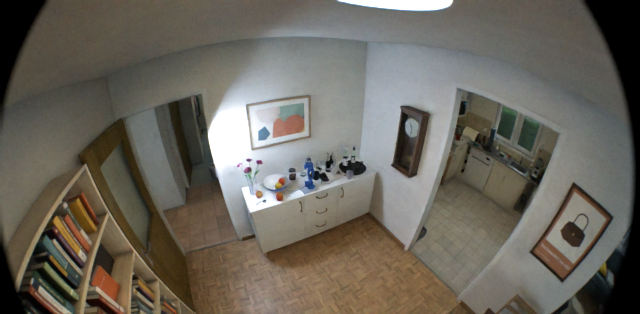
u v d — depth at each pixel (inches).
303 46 73.51
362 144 112.60
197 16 20.41
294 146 94.91
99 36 10.32
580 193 20.18
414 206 88.19
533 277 34.41
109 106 44.13
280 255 99.11
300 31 55.28
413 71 68.72
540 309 28.13
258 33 52.06
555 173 28.50
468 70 48.01
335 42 78.30
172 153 122.33
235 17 26.79
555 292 24.17
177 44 38.72
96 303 14.55
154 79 52.14
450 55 51.71
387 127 92.04
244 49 63.95
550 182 30.41
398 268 89.87
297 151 96.95
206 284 80.19
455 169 149.76
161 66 51.35
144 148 95.25
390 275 86.94
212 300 73.46
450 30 25.68
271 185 91.31
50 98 13.85
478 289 57.52
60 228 11.70
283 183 89.76
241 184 90.82
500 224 104.22
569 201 23.93
